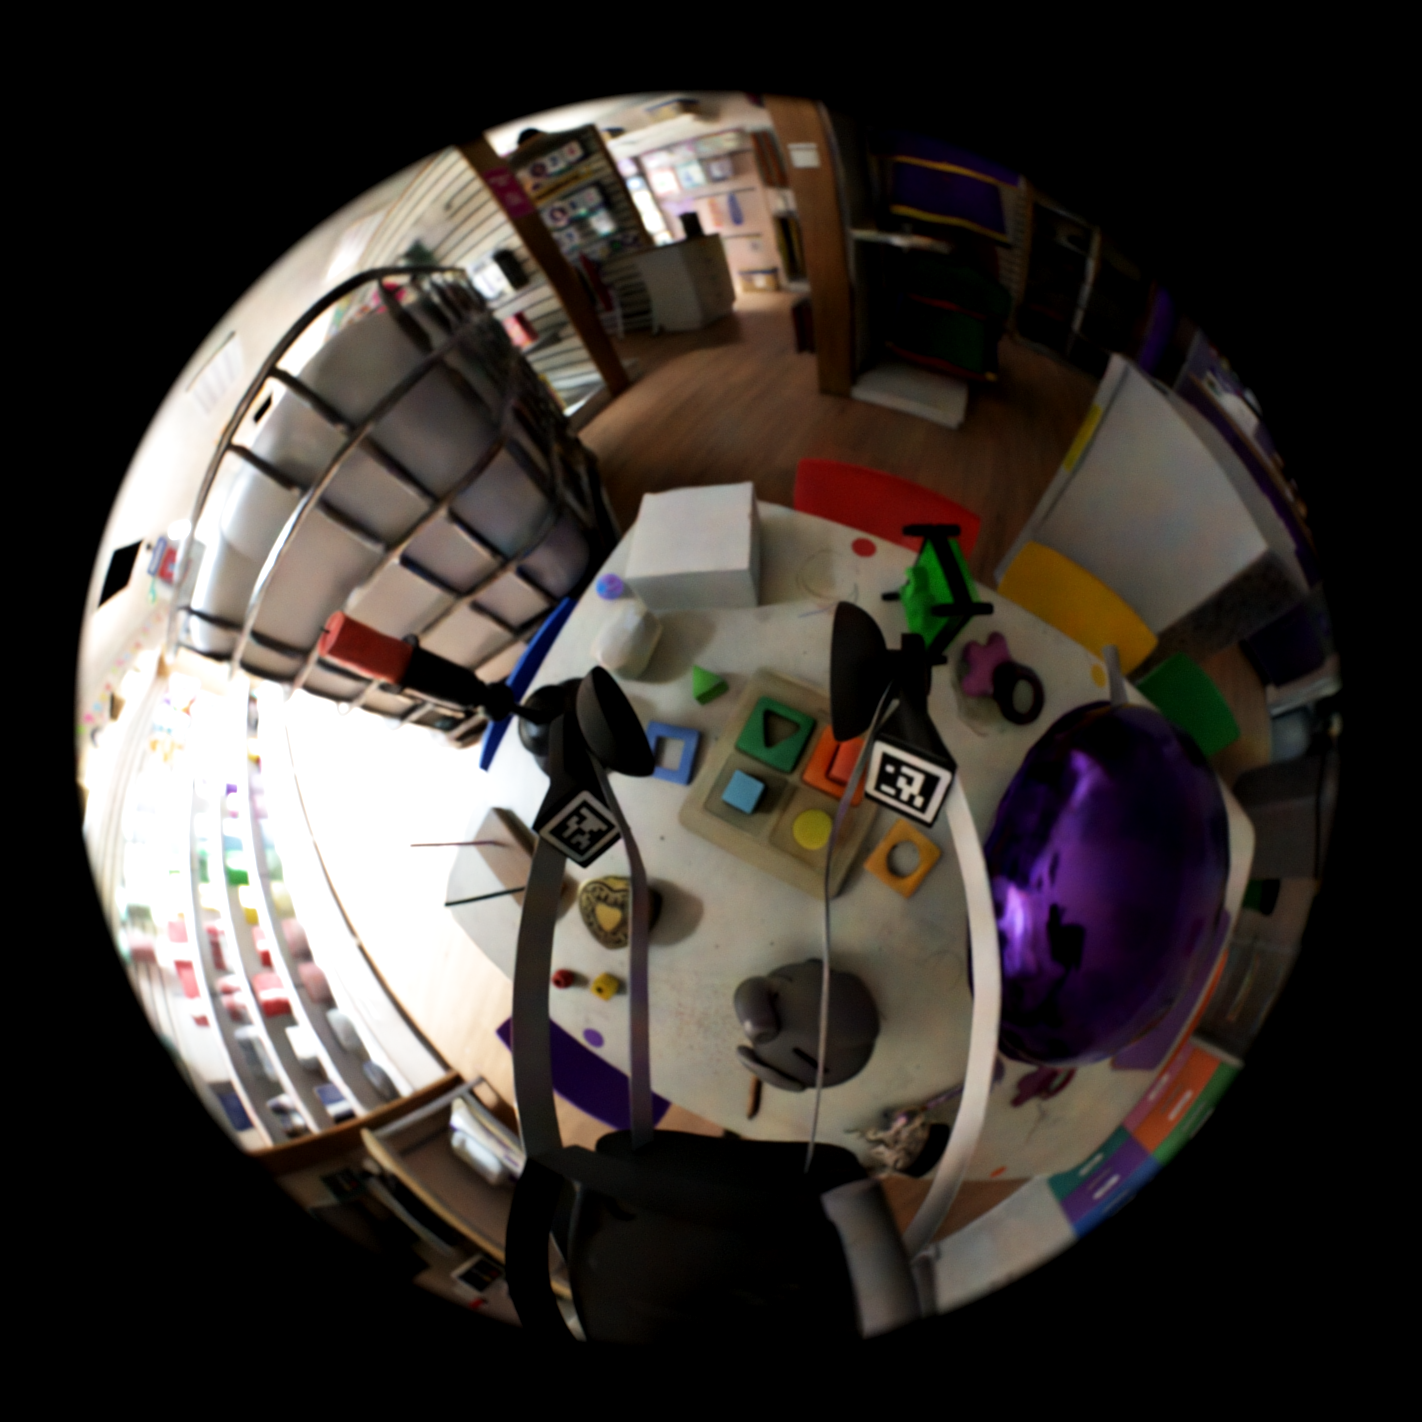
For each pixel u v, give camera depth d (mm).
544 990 70
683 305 1514
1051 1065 107
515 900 379
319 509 292
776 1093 277
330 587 437
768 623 401
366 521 386
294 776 1803
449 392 328
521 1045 54
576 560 791
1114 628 325
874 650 83
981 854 52
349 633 144
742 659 399
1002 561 823
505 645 854
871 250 528
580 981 360
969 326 650
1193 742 112
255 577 276
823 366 1087
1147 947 81
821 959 311
